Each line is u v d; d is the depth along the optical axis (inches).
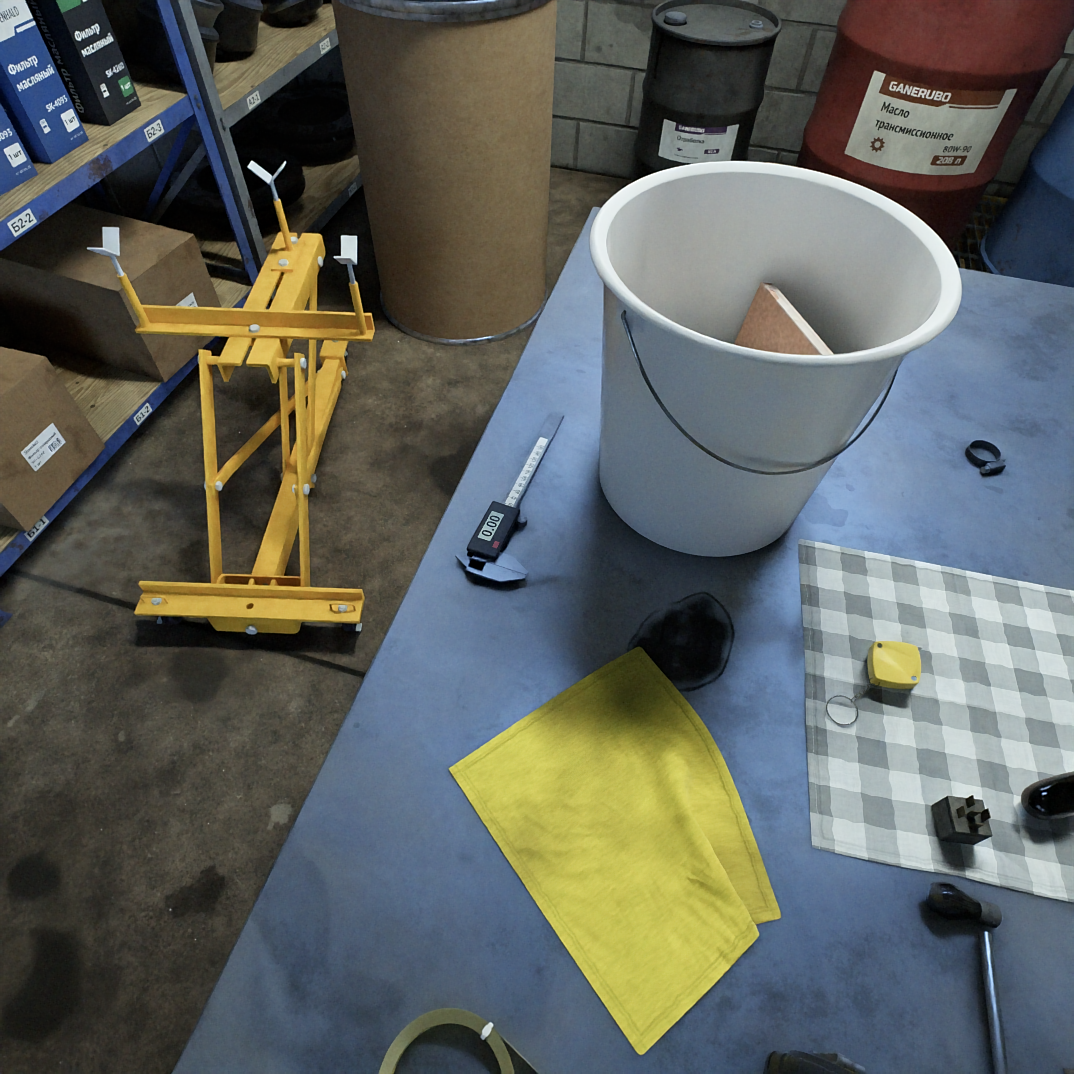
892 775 21.74
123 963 47.11
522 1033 17.62
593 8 97.86
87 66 60.13
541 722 22.56
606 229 21.63
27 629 62.34
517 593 25.59
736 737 22.42
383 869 19.87
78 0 57.95
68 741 56.26
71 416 63.66
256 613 59.20
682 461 22.67
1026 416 31.89
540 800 21.06
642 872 19.90
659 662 23.97
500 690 23.26
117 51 62.59
